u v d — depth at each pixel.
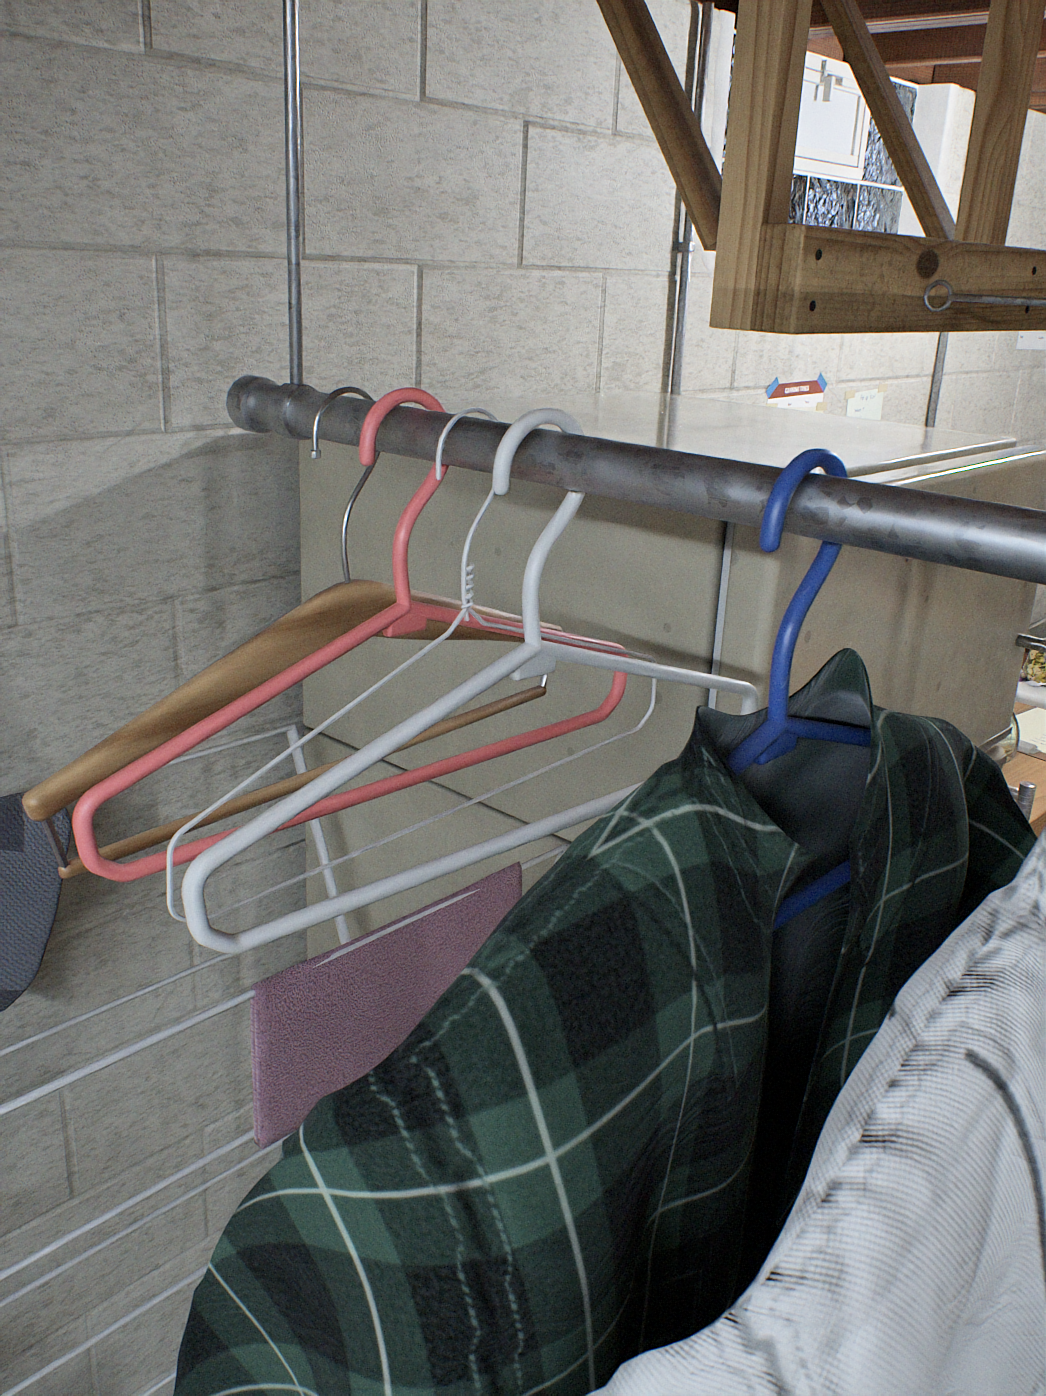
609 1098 0.443
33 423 1.319
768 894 0.515
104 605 1.441
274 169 1.455
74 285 1.313
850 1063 0.656
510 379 1.845
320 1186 0.425
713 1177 0.533
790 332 0.881
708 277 2.151
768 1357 0.319
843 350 2.557
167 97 1.335
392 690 1.520
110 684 1.473
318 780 0.563
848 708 0.630
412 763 1.525
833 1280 0.324
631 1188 0.456
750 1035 0.513
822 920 0.776
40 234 1.272
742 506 0.521
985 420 3.195
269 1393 0.502
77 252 1.309
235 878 1.699
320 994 1.050
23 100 1.225
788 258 0.868
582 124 1.818
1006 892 0.415
